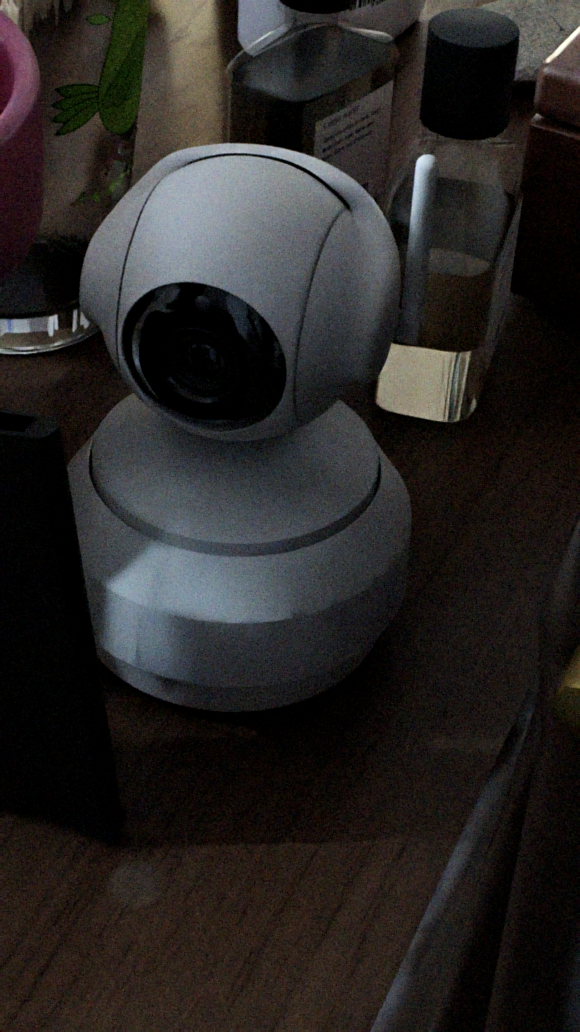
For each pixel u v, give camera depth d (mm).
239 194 404
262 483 438
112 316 414
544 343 592
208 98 705
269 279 398
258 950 410
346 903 421
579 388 574
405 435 553
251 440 427
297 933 414
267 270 398
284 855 430
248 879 424
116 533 440
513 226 535
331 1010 399
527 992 247
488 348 540
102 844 430
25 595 390
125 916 415
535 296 601
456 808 443
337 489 443
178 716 462
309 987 403
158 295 402
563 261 589
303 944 412
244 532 432
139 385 418
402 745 458
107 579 441
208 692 450
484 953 283
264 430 419
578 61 560
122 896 419
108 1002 398
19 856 427
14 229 430
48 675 402
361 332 410
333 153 587
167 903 418
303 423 424
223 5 765
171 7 762
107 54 519
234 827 436
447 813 442
